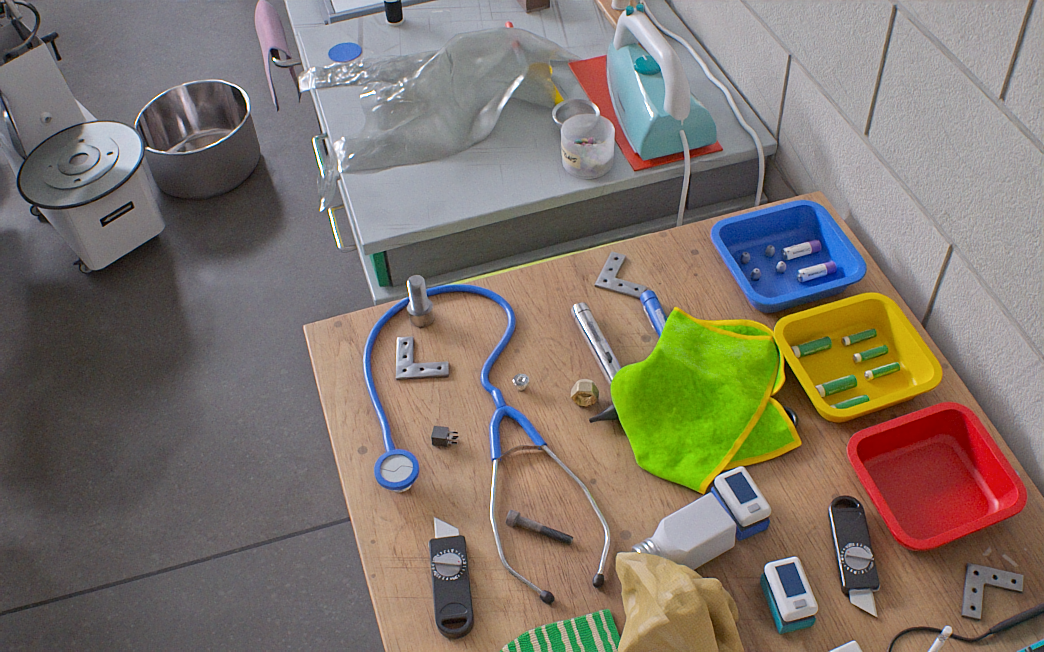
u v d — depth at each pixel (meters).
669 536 0.981
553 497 1.068
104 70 3.199
